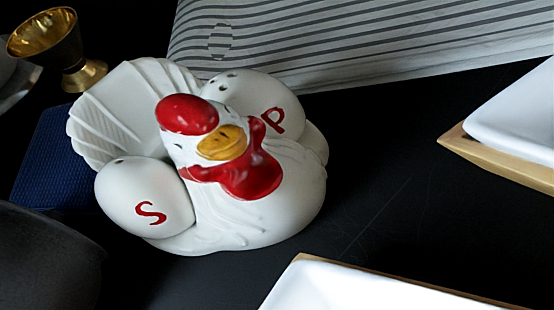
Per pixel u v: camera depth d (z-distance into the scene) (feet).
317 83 1.204
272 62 1.292
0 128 1.737
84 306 1.050
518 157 0.826
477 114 0.849
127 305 1.160
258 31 1.379
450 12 1.131
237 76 0.991
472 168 0.965
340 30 1.249
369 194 1.031
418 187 0.994
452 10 1.132
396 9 1.206
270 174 0.925
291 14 1.356
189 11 1.491
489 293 0.852
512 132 0.845
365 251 0.979
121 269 1.217
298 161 0.986
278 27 1.354
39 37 1.620
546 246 0.849
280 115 1.000
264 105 0.984
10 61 1.790
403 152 1.043
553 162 0.767
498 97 0.847
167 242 1.110
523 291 0.832
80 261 1.042
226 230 1.025
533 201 0.891
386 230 0.980
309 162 1.000
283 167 0.955
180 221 1.049
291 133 1.033
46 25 1.603
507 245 0.875
